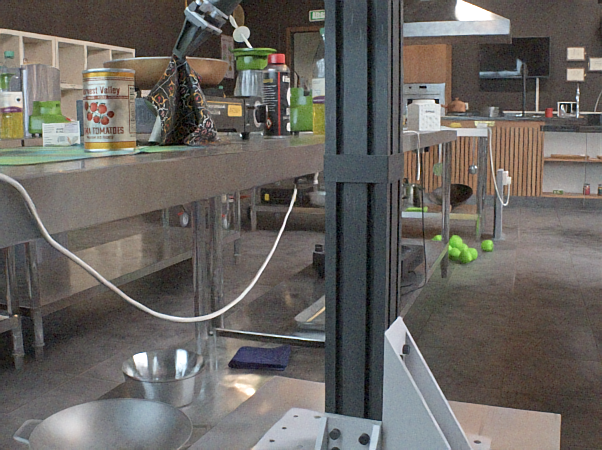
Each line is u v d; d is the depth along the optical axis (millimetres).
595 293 3150
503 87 8781
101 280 605
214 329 2052
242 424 792
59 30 5955
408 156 6725
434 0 6705
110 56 6215
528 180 6345
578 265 3788
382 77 576
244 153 892
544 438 735
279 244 4567
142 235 3780
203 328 1946
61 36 5988
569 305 2953
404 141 2012
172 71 1041
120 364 2278
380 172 587
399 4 609
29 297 2267
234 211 3887
